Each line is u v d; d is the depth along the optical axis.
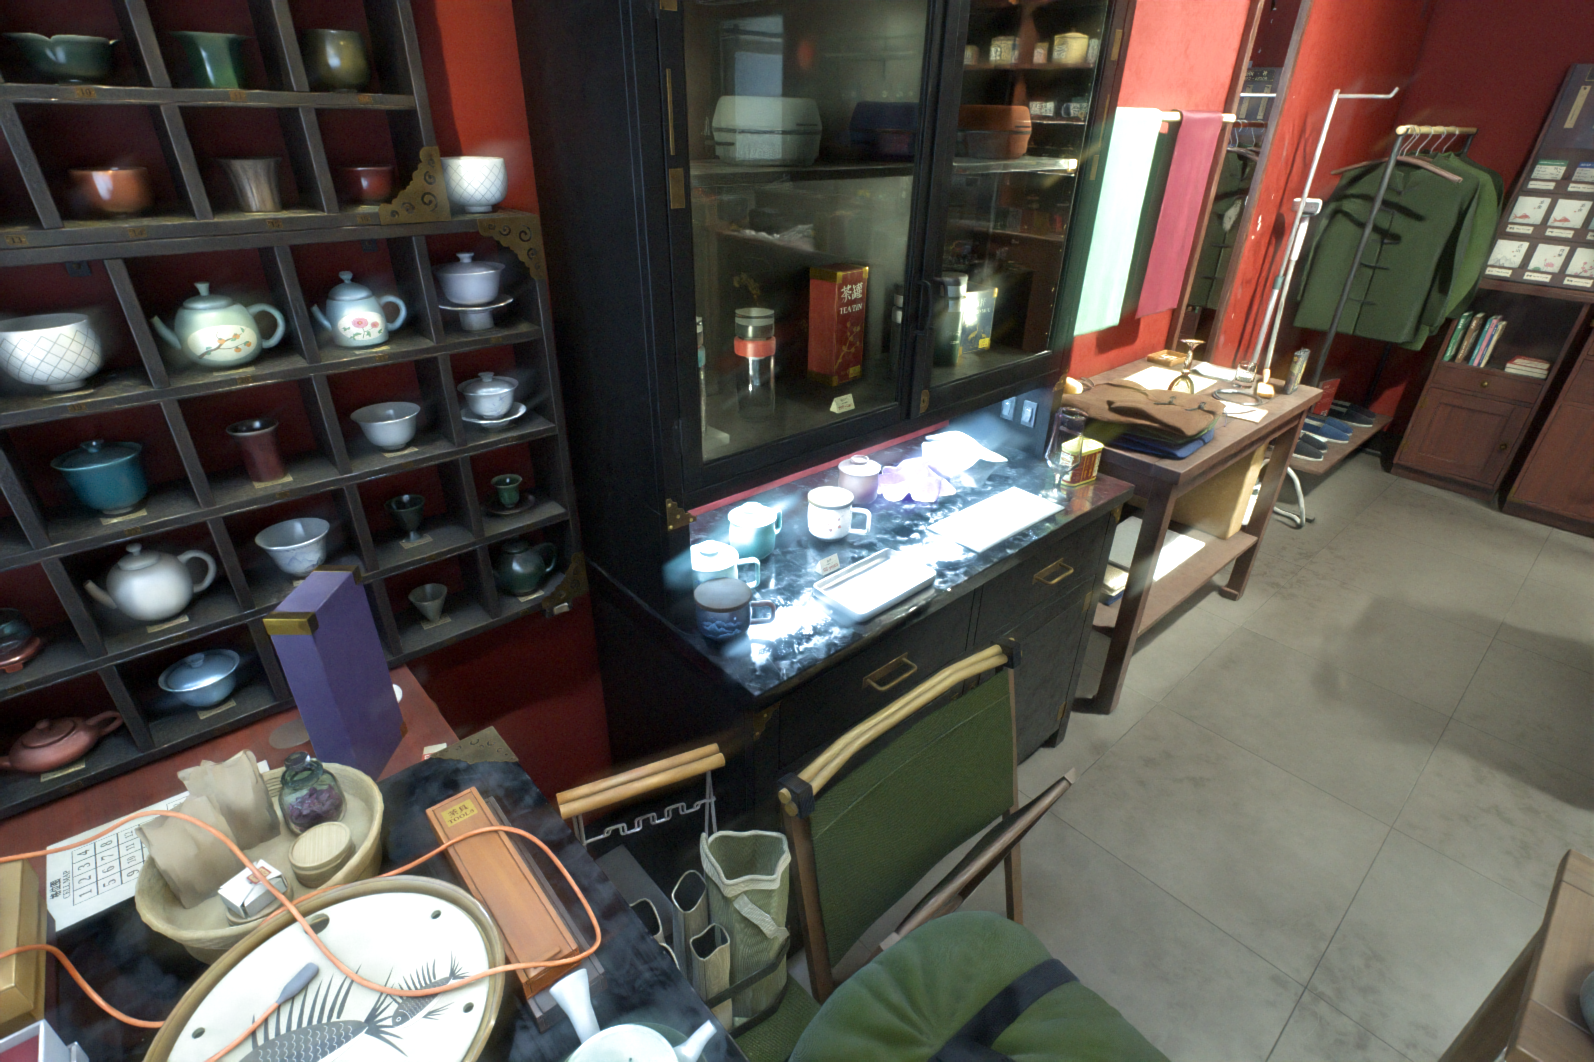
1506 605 2.814
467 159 1.042
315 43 0.849
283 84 0.850
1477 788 2.034
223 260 0.926
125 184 0.779
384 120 0.982
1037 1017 0.817
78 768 0.935
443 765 0.875
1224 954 1.612
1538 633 2.664
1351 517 3.407
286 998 0.582
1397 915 1.702
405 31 0.865
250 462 0.954
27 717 0.963
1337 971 1.586
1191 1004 1.520
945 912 1.606
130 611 0.922
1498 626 2.695
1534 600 2.849
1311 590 2.870
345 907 0.652
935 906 1.104
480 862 0.710
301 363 0.927
